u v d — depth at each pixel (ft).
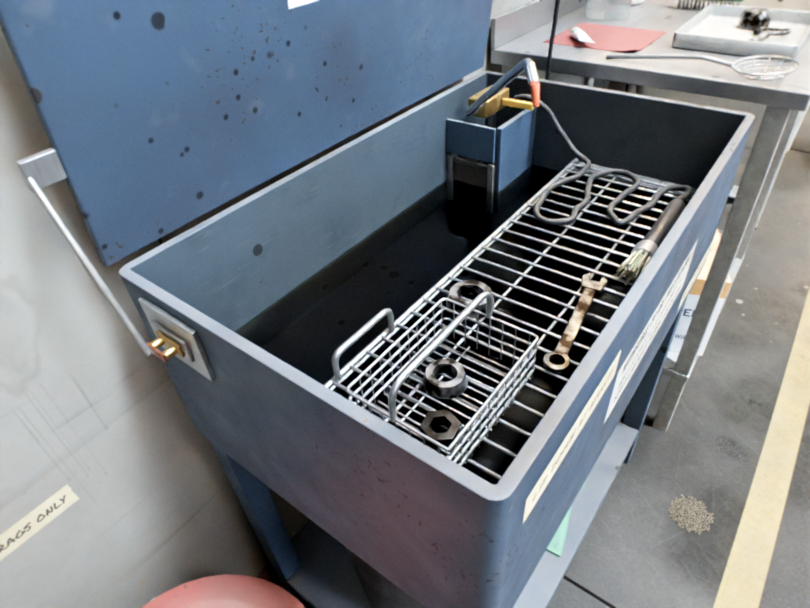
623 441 4.088
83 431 2.260
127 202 1.886
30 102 1.691
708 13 3.997
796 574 3.666
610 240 2.650
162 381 2.505
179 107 1.880
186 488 2.878
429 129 3.163
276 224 2.462
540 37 3.857
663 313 2.307
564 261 2.528
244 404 1.844
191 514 2.981
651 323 2.085
